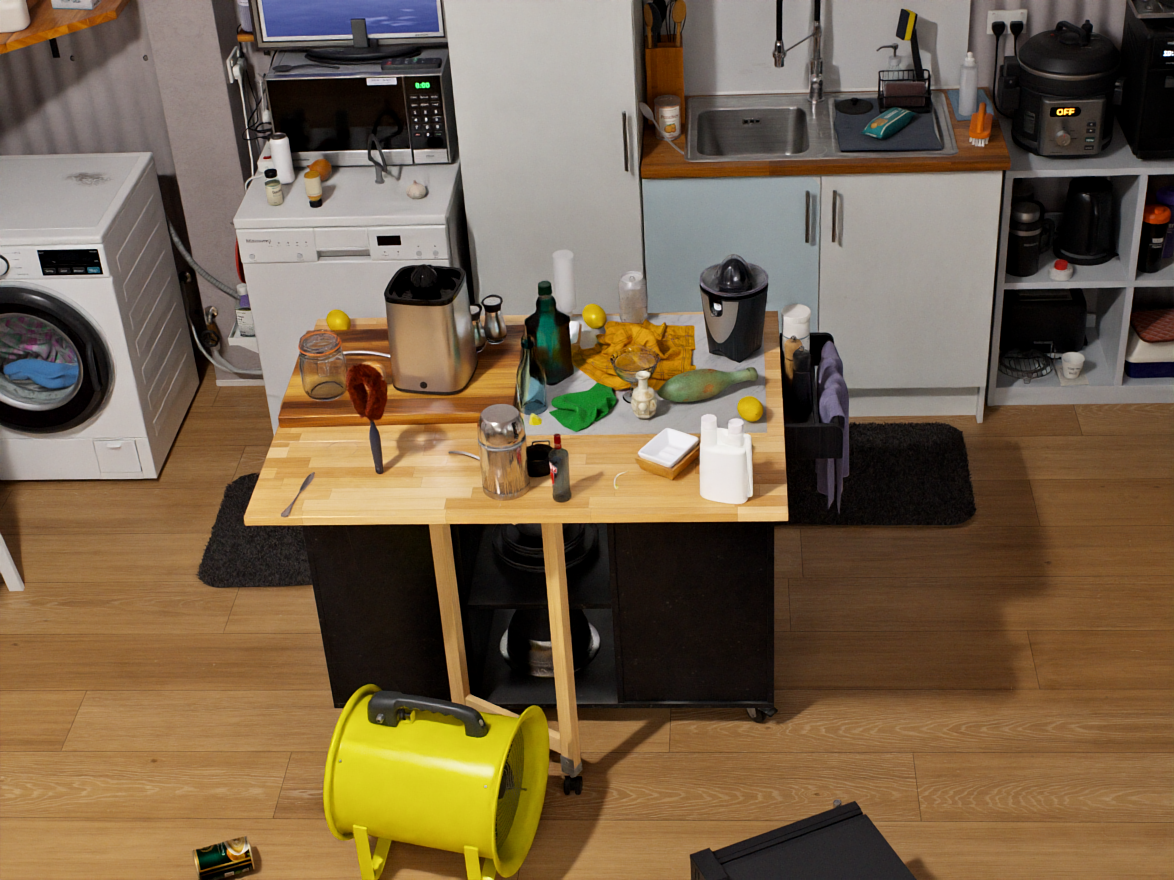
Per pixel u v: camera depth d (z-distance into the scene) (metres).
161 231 5.589
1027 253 5.378
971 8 5.340
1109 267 5.448
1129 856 4.086
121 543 5.281
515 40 4.942
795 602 4.895
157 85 5.624
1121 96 5.153
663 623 4.323
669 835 4.212
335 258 5.173
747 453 3.681
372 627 4.371
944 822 4.201
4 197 5.296
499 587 4.366
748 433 3.954
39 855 4.264
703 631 4.330
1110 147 5.292
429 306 3.971
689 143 5.223
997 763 4.351
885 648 4.719
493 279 5.360
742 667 4.386
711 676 4.407
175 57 5.348
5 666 4.845
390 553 4.242
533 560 4.413
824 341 4.325
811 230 5.211
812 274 5.290
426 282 4.001
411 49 5.250
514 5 4.887
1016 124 5.281
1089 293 5.842
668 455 3.854
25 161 5.500
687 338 4.296
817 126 5.276
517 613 4.613
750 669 4.388
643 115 5.364
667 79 5.274
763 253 5.261
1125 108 5.272
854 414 5.629
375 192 5.196
